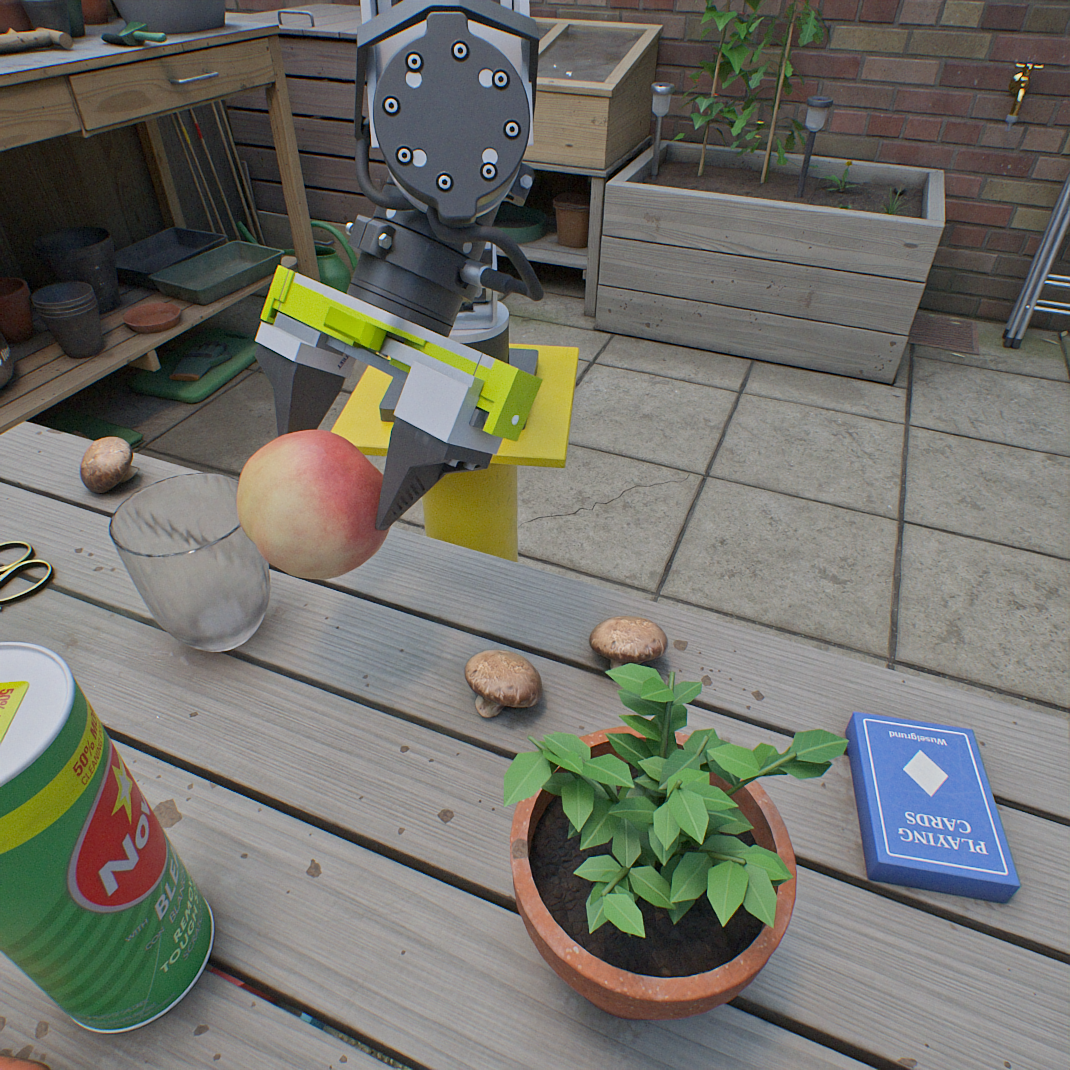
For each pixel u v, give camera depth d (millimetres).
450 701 466
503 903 381
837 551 1681
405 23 299
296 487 371
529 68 321
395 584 545
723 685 478
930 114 2348
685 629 514
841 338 2242
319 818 408
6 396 1685
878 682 481
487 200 319
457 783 423
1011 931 365
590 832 269
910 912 371
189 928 331
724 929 286
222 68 1818
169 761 444
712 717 459
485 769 430
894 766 412
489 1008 337
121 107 1602
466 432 357
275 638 504
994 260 2510
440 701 466
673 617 523
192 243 2391
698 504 1807
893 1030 332
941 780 406
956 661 1439
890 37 2272
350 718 455
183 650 495
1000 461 1961
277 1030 329
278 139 2090
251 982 353
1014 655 1452
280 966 349
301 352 410
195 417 2082
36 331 1937
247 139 2577
